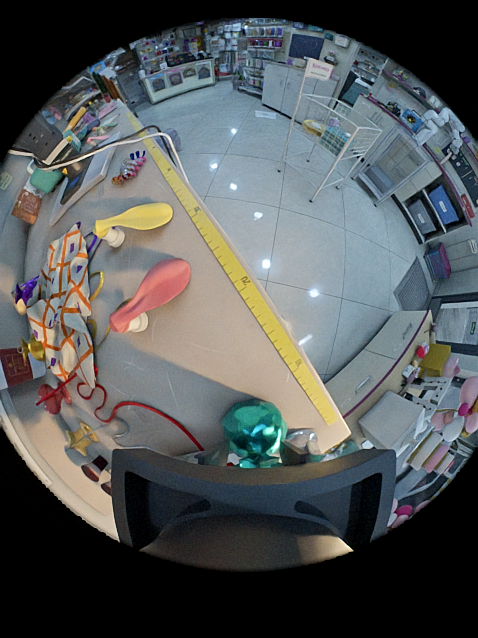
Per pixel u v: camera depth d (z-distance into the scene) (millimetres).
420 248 1149
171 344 149
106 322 148
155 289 134
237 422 110
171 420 138
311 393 147
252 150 1168
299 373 148
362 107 525
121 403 138
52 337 124
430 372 471
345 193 1152
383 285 1089
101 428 131
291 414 145
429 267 1110
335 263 1089
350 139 445
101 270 153
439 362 423
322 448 140
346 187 1160
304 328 1048
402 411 374
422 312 682
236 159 1152
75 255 140
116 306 150
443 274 912
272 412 122
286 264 1079
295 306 1058
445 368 367
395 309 1076
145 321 145
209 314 152
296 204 1121
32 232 155
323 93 635
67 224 157
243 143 1177
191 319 151
